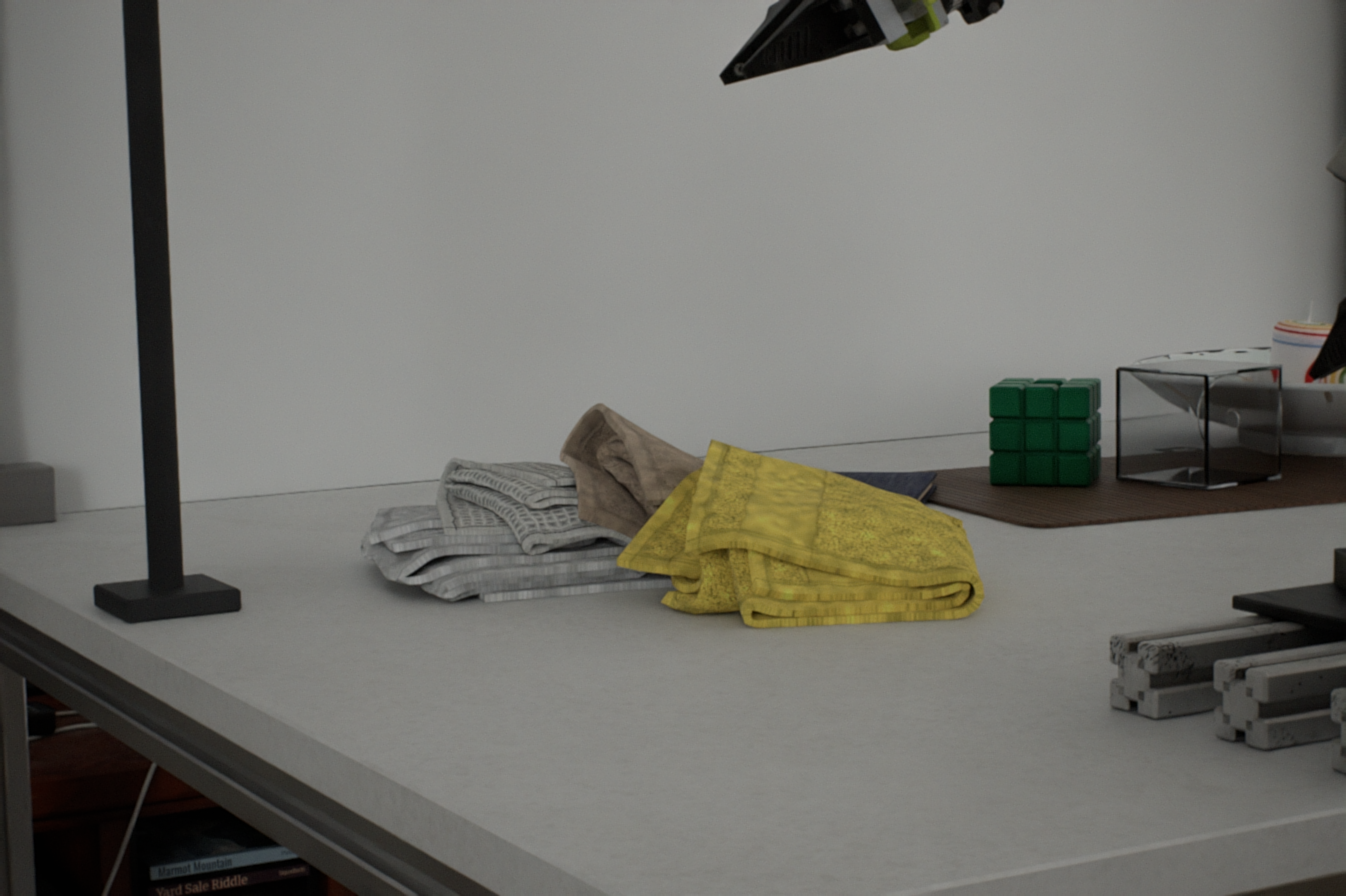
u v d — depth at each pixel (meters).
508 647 1.198
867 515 1.289
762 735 1.009
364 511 1.662
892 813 0.888
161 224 1.289
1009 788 0.918
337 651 1.197
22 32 1.641
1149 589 1.315
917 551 1.270
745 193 1.911
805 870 0.820
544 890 0.845
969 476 1.750
